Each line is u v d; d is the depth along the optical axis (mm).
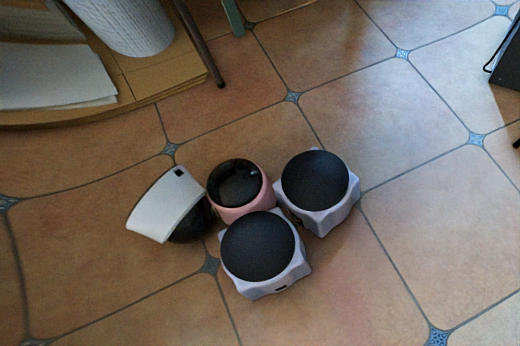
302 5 1157
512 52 869
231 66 1047
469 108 947
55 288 778
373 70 1016
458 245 786
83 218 848
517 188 842
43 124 937
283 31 1105
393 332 714
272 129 938
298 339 715
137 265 793
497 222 806
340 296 748
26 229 839
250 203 739
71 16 1075
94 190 881
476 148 892
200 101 992
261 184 744
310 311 737
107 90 968
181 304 753
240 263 637
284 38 1090
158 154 922
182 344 718
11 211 858
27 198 875
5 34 1024
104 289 772
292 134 929
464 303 733
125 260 799
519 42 843
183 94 1007
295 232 698
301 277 759
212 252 800
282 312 739
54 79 973
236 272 644
